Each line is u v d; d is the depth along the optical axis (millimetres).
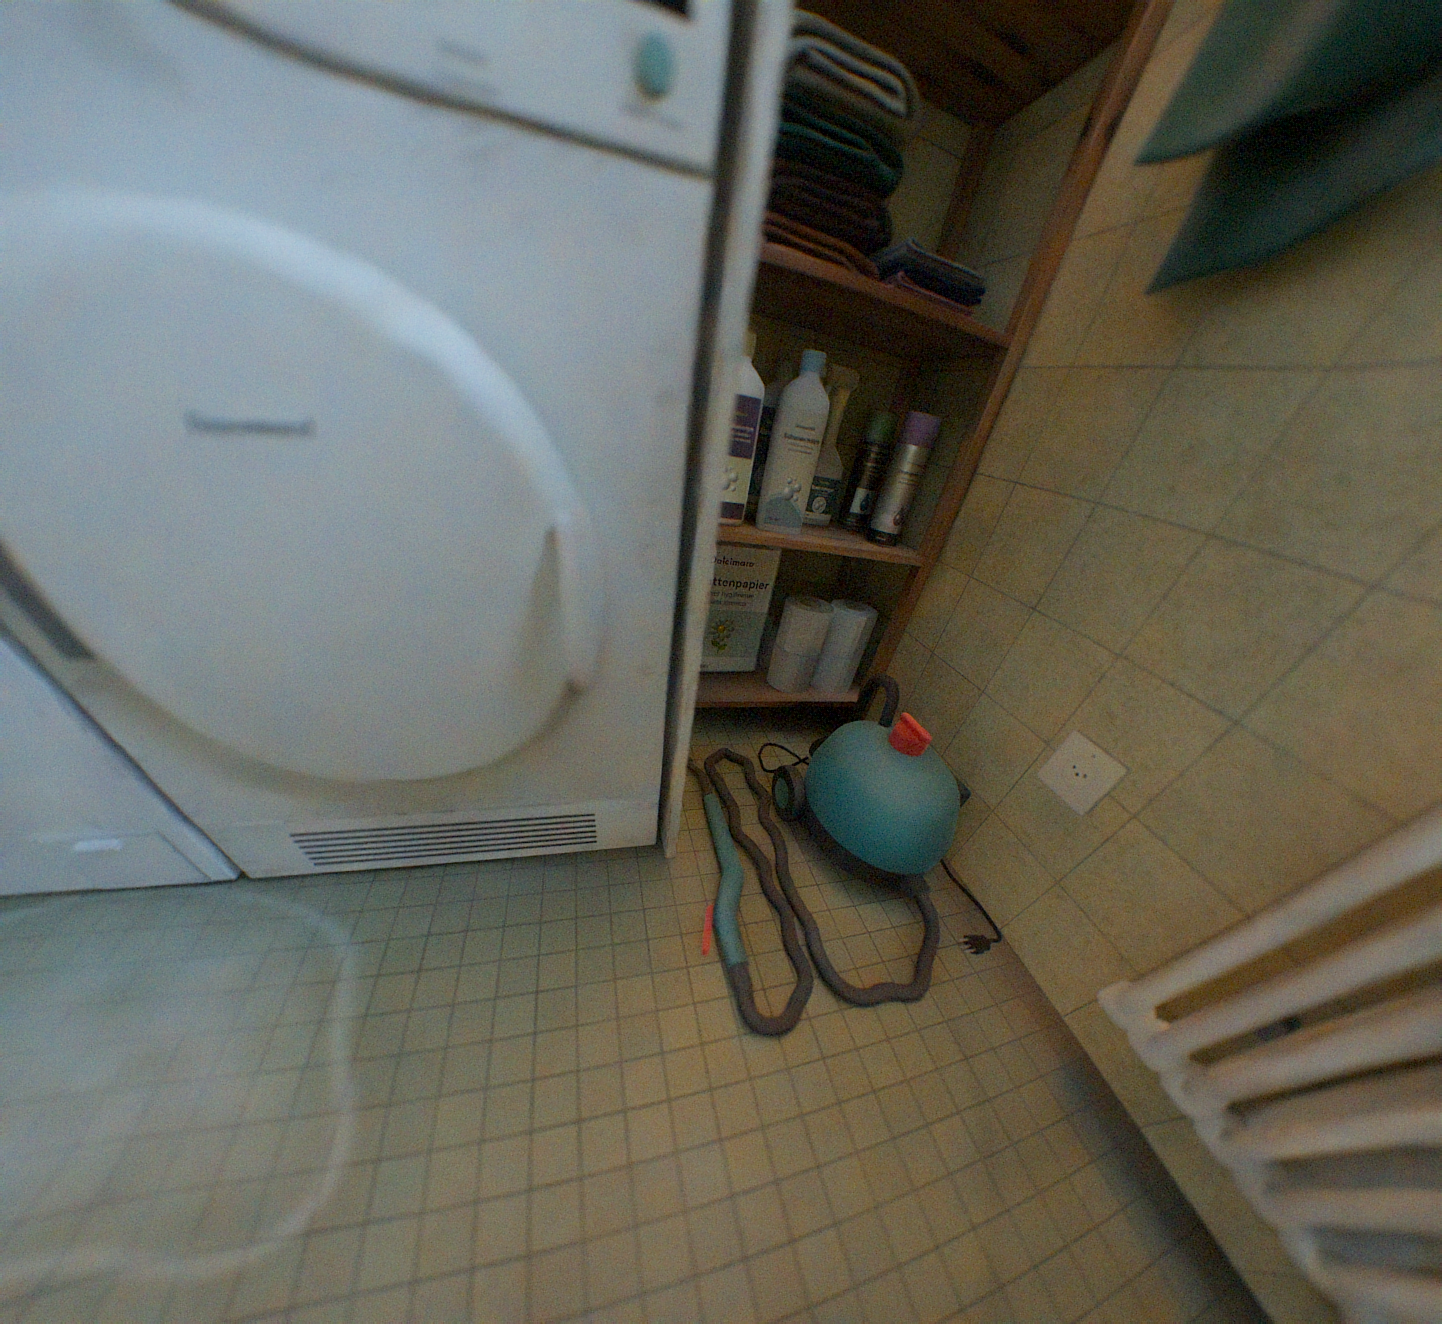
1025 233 533
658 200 233
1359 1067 251
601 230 238
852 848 643
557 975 532
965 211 603
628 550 380
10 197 164
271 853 512
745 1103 458
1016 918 658
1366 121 259
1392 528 282
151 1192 311
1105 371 471
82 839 422
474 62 179
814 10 431
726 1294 339
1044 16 392
